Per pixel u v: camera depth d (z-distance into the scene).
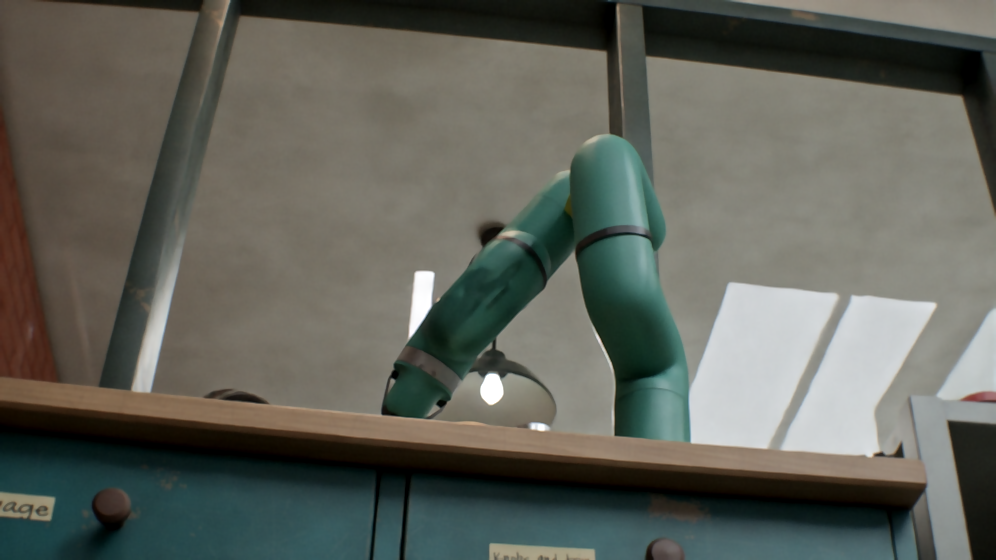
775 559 1.141
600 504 1.160
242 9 2.432
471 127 3.719
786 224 3.954
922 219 3.912
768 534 1.157
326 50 3.531
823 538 1.159
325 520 1.124
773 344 4.374
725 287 4.174
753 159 3.764
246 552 1.098
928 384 4.507
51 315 4.406
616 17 2.376
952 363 4.417
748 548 1.146
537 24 2.437
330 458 1.161
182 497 1.123
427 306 4.295
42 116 3.735
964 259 4.033
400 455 1.153
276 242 4.098
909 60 2.455
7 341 3.995
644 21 2.421
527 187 3.884
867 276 4.109
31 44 3.537
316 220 4.019
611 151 1.531
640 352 1.436
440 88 3.617
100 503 1.076
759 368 4.471
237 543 1.102
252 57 3.556
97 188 3.948
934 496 1.250
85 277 4.254
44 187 3.951
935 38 2.431
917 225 3.932
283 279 4.225
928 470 1.268
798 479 1.162
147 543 1.093
